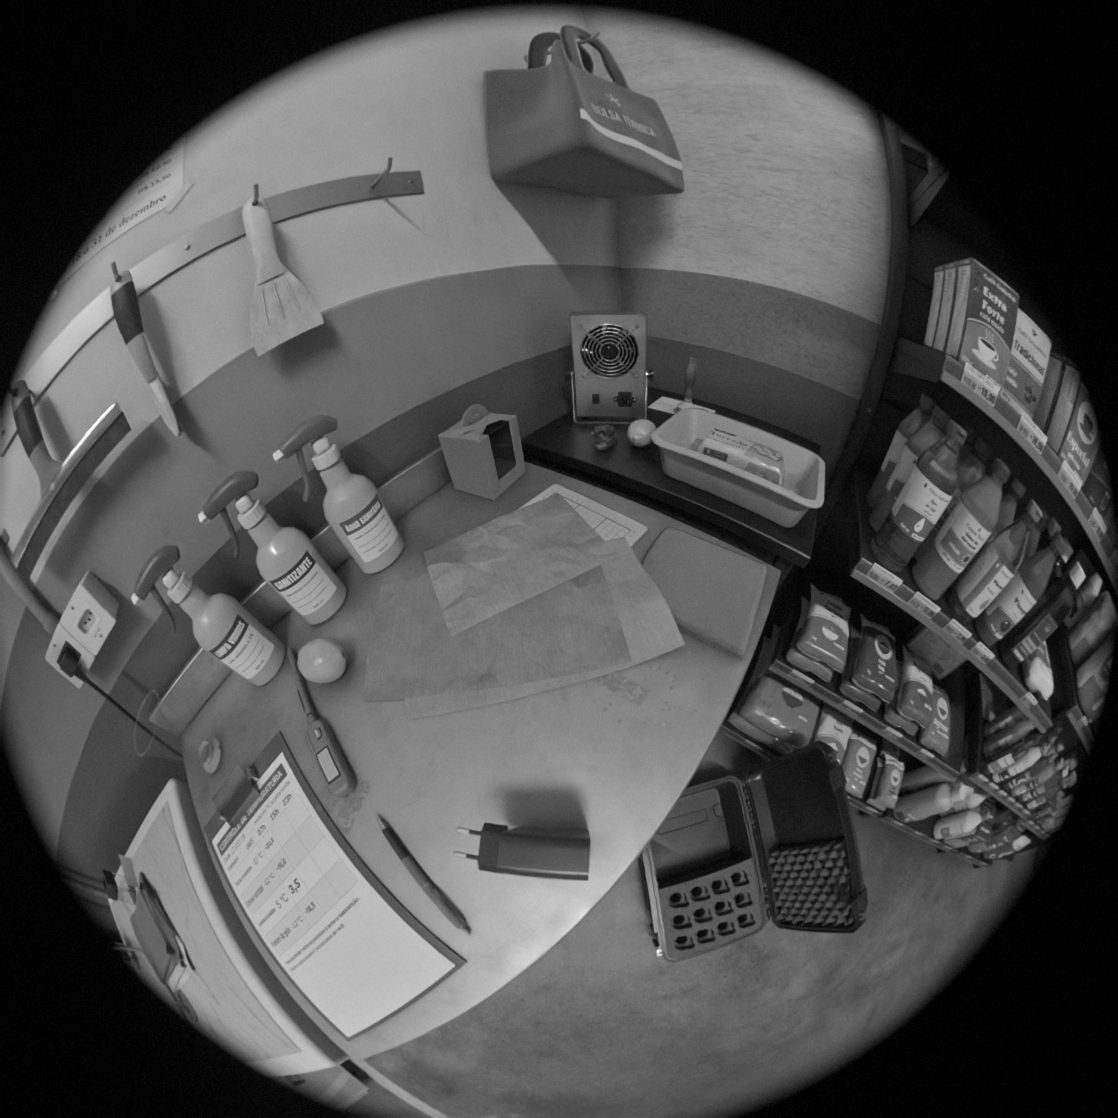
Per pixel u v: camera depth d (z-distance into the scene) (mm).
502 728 287
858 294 285
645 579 364
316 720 281
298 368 282
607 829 218
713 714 270
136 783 166
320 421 287
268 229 115
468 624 359
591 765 257
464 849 214
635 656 317
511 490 526
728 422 509
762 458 416
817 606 584
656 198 392
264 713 300
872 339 331
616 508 470
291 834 203
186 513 235
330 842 205
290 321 217
